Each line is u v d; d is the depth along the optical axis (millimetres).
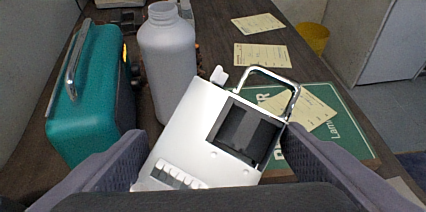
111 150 121
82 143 285
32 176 381
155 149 143
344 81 1747
